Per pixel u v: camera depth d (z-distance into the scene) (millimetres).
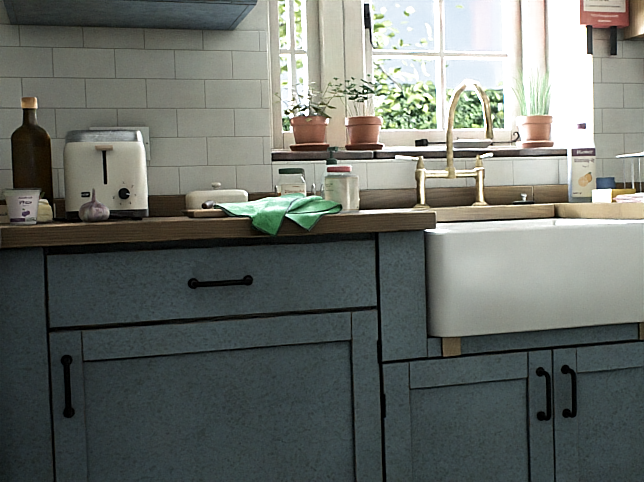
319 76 2711
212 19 2179
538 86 2879
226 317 1772
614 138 2666
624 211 2160
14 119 2173
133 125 2256
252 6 2050
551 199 2600
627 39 2656
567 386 1978
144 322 1725
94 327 1698
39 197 1763
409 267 1858
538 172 2596
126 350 1696
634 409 2041
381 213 1801
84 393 1684
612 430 2026
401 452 1867
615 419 2027
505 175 2565
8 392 1636
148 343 1707
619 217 2181
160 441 1729
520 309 1901
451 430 1909
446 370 1891
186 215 2139
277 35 2669
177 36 2280
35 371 1649
